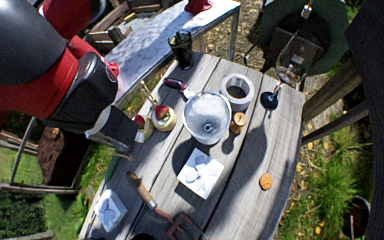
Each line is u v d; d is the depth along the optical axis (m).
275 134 0.326
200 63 0.470
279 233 0.762
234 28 0.766
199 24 0.551
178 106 0.411
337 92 0.178
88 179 1.203
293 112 0.338
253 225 0.250
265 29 0.574
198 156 0.299
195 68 0.464
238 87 0.403
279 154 0.303
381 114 0.060
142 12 1.594
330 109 1.044
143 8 1.513
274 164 0.297
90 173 1.196
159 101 0.432
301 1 0.340
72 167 1.061
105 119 0.154
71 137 0.985
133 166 0.358
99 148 1.356
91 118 0.124
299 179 0.894
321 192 0.777
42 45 0.053
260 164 0.305
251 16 1.934
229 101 0.342
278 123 0.335
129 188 0.334
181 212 0.282
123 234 0.281
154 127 0.395
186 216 0.277
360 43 0.097
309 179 0.868
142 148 0.376
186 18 0.599
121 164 0.367
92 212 0.315
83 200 1.120
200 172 0.278
